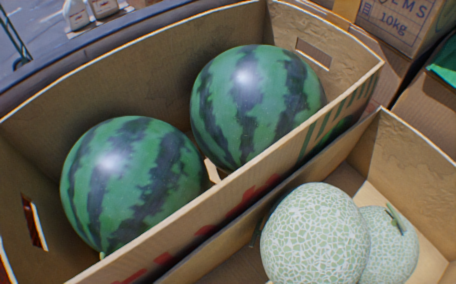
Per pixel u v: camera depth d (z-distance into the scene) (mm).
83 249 349
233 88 331
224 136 350
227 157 368
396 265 276
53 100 308
